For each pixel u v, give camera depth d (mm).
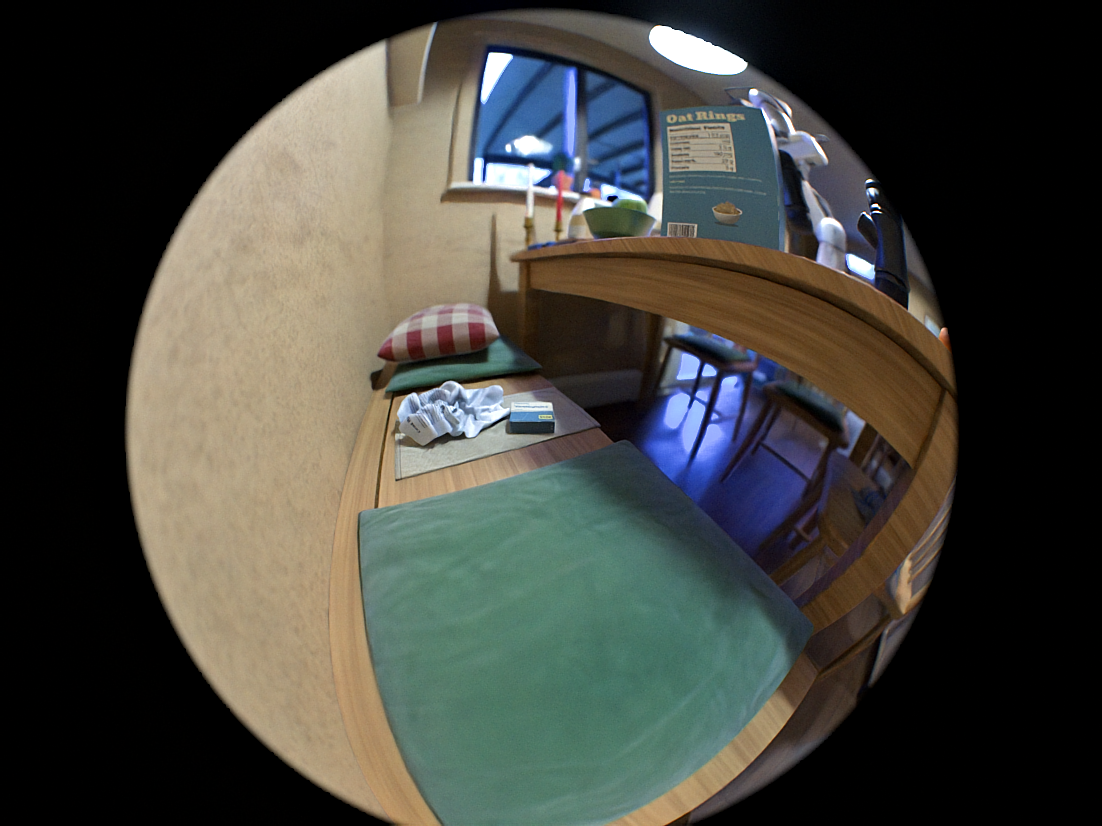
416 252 713
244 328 93
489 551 187
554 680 106
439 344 510
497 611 146
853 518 196
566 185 728
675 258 275
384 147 357
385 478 297
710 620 129
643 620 137
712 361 875
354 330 403
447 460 333
